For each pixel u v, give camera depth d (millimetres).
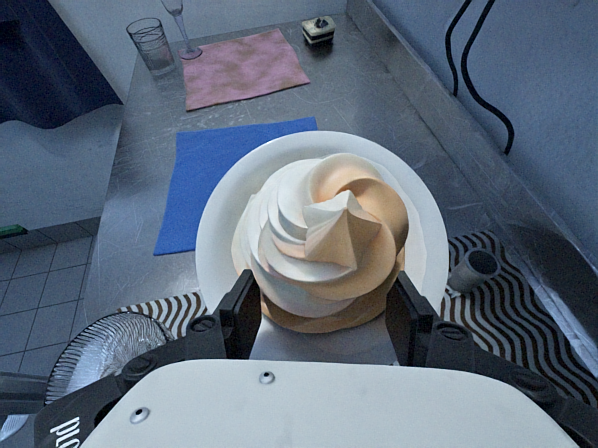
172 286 425
